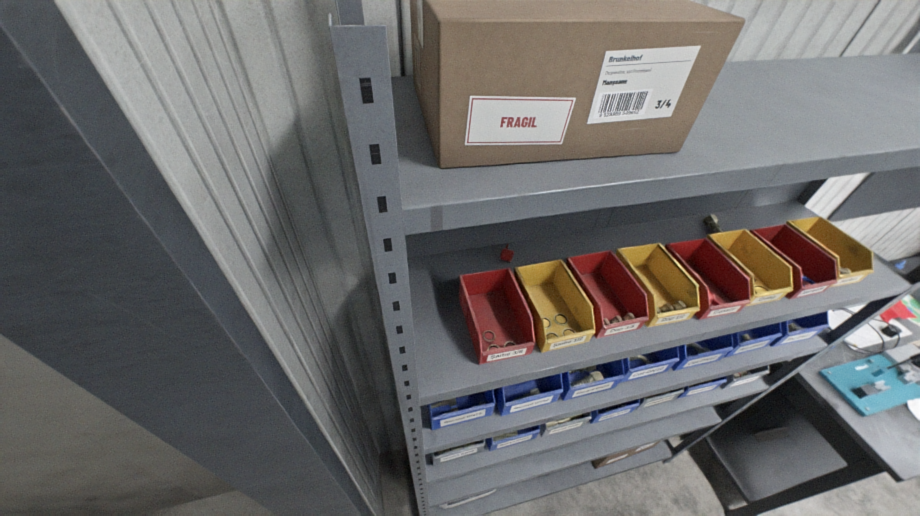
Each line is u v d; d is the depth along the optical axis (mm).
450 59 317
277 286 582
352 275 923
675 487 1784
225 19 513
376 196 323
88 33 247
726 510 1724
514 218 388
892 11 780
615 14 334
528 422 876
